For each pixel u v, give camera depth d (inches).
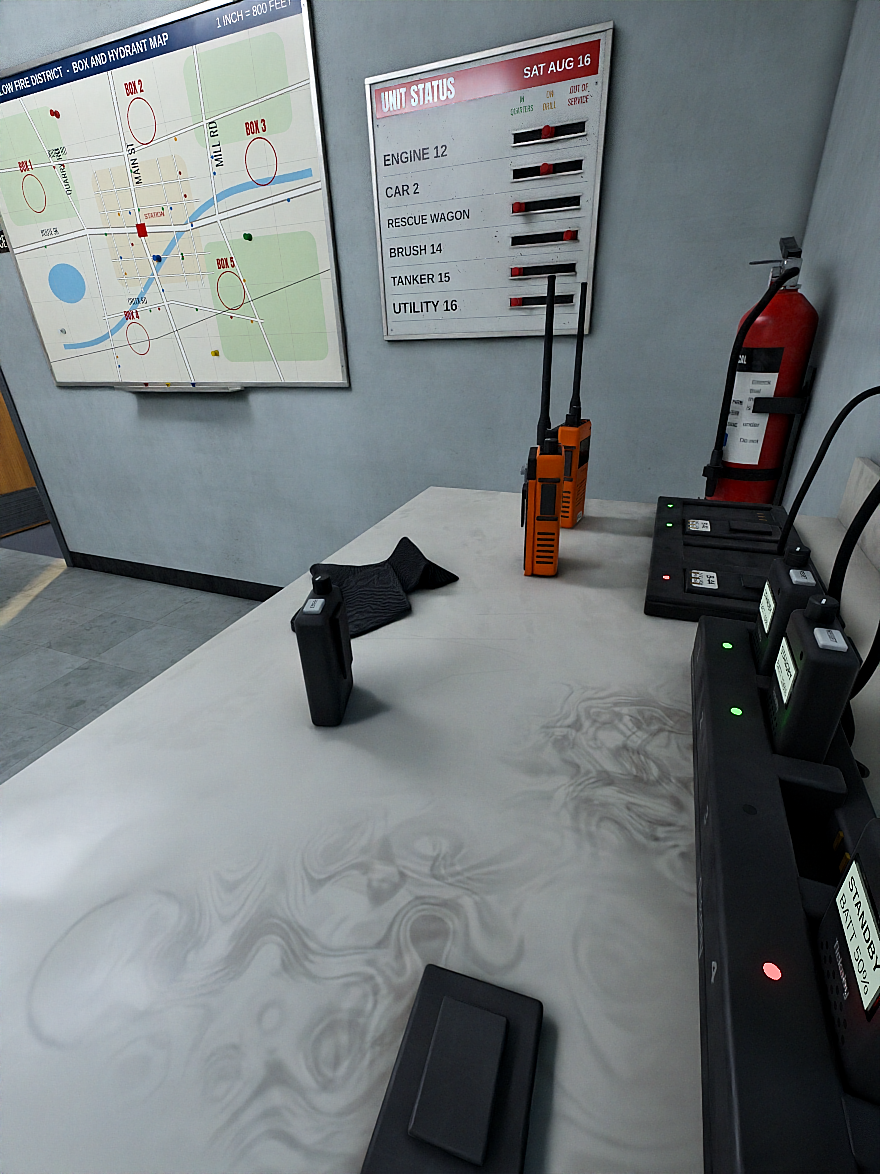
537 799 12.15
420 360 67.94
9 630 92.50
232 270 72.15
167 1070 7.94
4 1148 7.25
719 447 41.41
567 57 49.79
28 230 82.48
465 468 71.81
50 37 68.69
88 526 108.96
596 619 19.25
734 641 14.55
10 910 10.27
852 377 30.26
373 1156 6.79
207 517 94.65
